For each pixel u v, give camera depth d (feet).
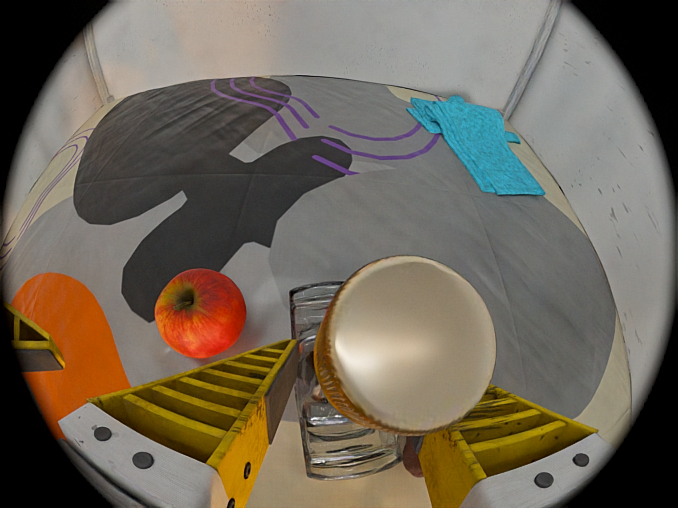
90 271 0.620
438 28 1.241
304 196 0.901
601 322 0.739
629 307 0.699
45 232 0.653
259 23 1.209
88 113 1.222
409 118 1.369
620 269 0.803
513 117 1.680
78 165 0.915
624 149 0.682
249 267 0.723
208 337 0.450
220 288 0.491
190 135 1.073
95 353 0.486
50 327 0.465
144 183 0.867
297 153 1.039
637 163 0.609
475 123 1.319
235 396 0.182
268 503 0.382
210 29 1.182
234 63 1.455
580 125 1.005
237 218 0.815
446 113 1.304
